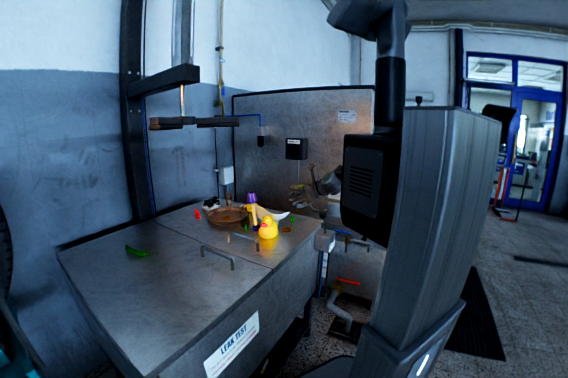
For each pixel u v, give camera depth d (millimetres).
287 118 1447
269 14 1838
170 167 1291
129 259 728
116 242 838
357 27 413
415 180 300
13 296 609
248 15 1614
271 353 1062
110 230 1011
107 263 688
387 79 406
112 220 1016
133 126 963
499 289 1456
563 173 2659
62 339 779
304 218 1135
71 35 691
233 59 1579
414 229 309
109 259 714
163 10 1028
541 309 1132
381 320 376
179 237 916
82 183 868
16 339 413
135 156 998
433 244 282
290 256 824
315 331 1316
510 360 859
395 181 376
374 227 429
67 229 823
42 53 614
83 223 888
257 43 1776
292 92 1386
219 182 1661
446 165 255
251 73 1782
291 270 869
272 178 1610
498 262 1822
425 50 3536
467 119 249
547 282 1383
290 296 902
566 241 1971
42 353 685
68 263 654
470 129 257
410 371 368
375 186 412
